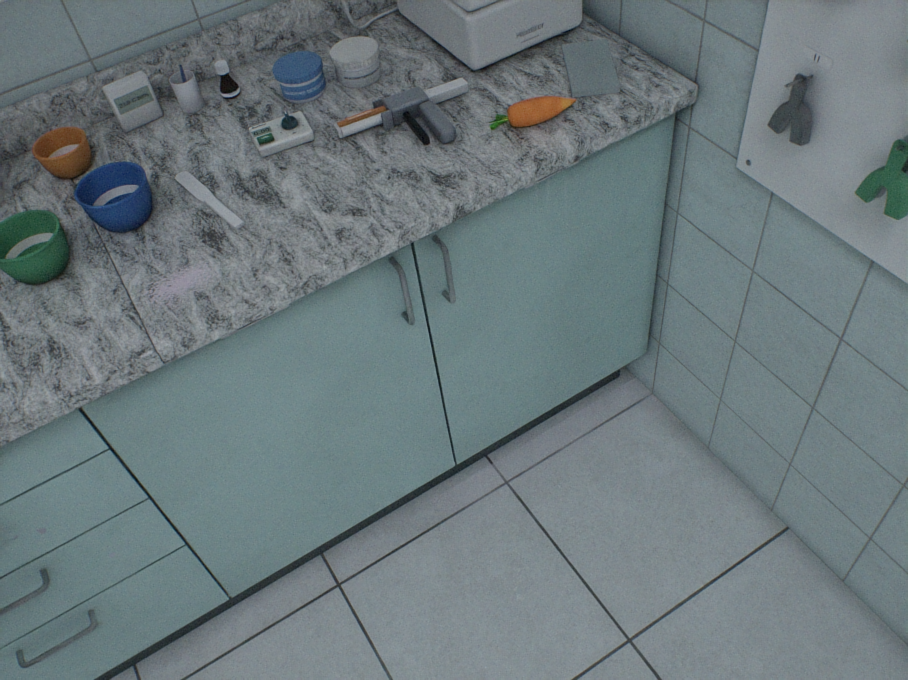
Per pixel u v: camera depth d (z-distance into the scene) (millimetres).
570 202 1426
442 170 1268
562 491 1897
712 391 1789
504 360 1631
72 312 1149
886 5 981
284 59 1425
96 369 1075
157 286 1164
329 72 1482
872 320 1272
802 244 1327
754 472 1797
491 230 1361
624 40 1451
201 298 1140
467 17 1336
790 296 1414
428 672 1664
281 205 1253
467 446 1767
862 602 1664
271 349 1262
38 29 1327
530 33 1416
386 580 1800
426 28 1485
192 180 1308
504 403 1736
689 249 1611
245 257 1185
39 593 1275
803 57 1125
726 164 1396
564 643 1673
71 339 1115
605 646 1661
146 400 1190
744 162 1328
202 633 1765
